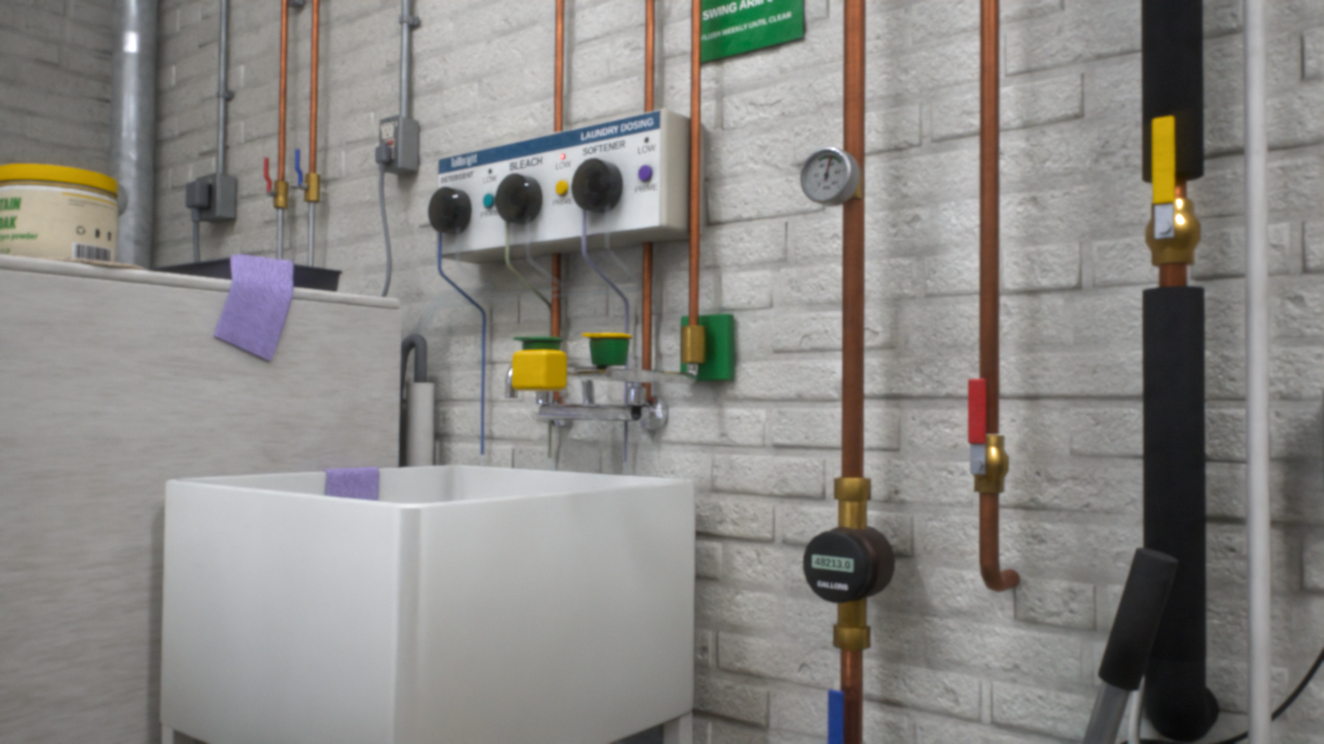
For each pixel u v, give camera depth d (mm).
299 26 2258
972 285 1293
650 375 1408
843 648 1279
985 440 1158
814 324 1432
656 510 1414
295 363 1642
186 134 2567
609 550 1333
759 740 1473
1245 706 1094
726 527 1513
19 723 1319
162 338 1471
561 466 1726
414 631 1086
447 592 1116
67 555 1367
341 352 1710
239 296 1560
